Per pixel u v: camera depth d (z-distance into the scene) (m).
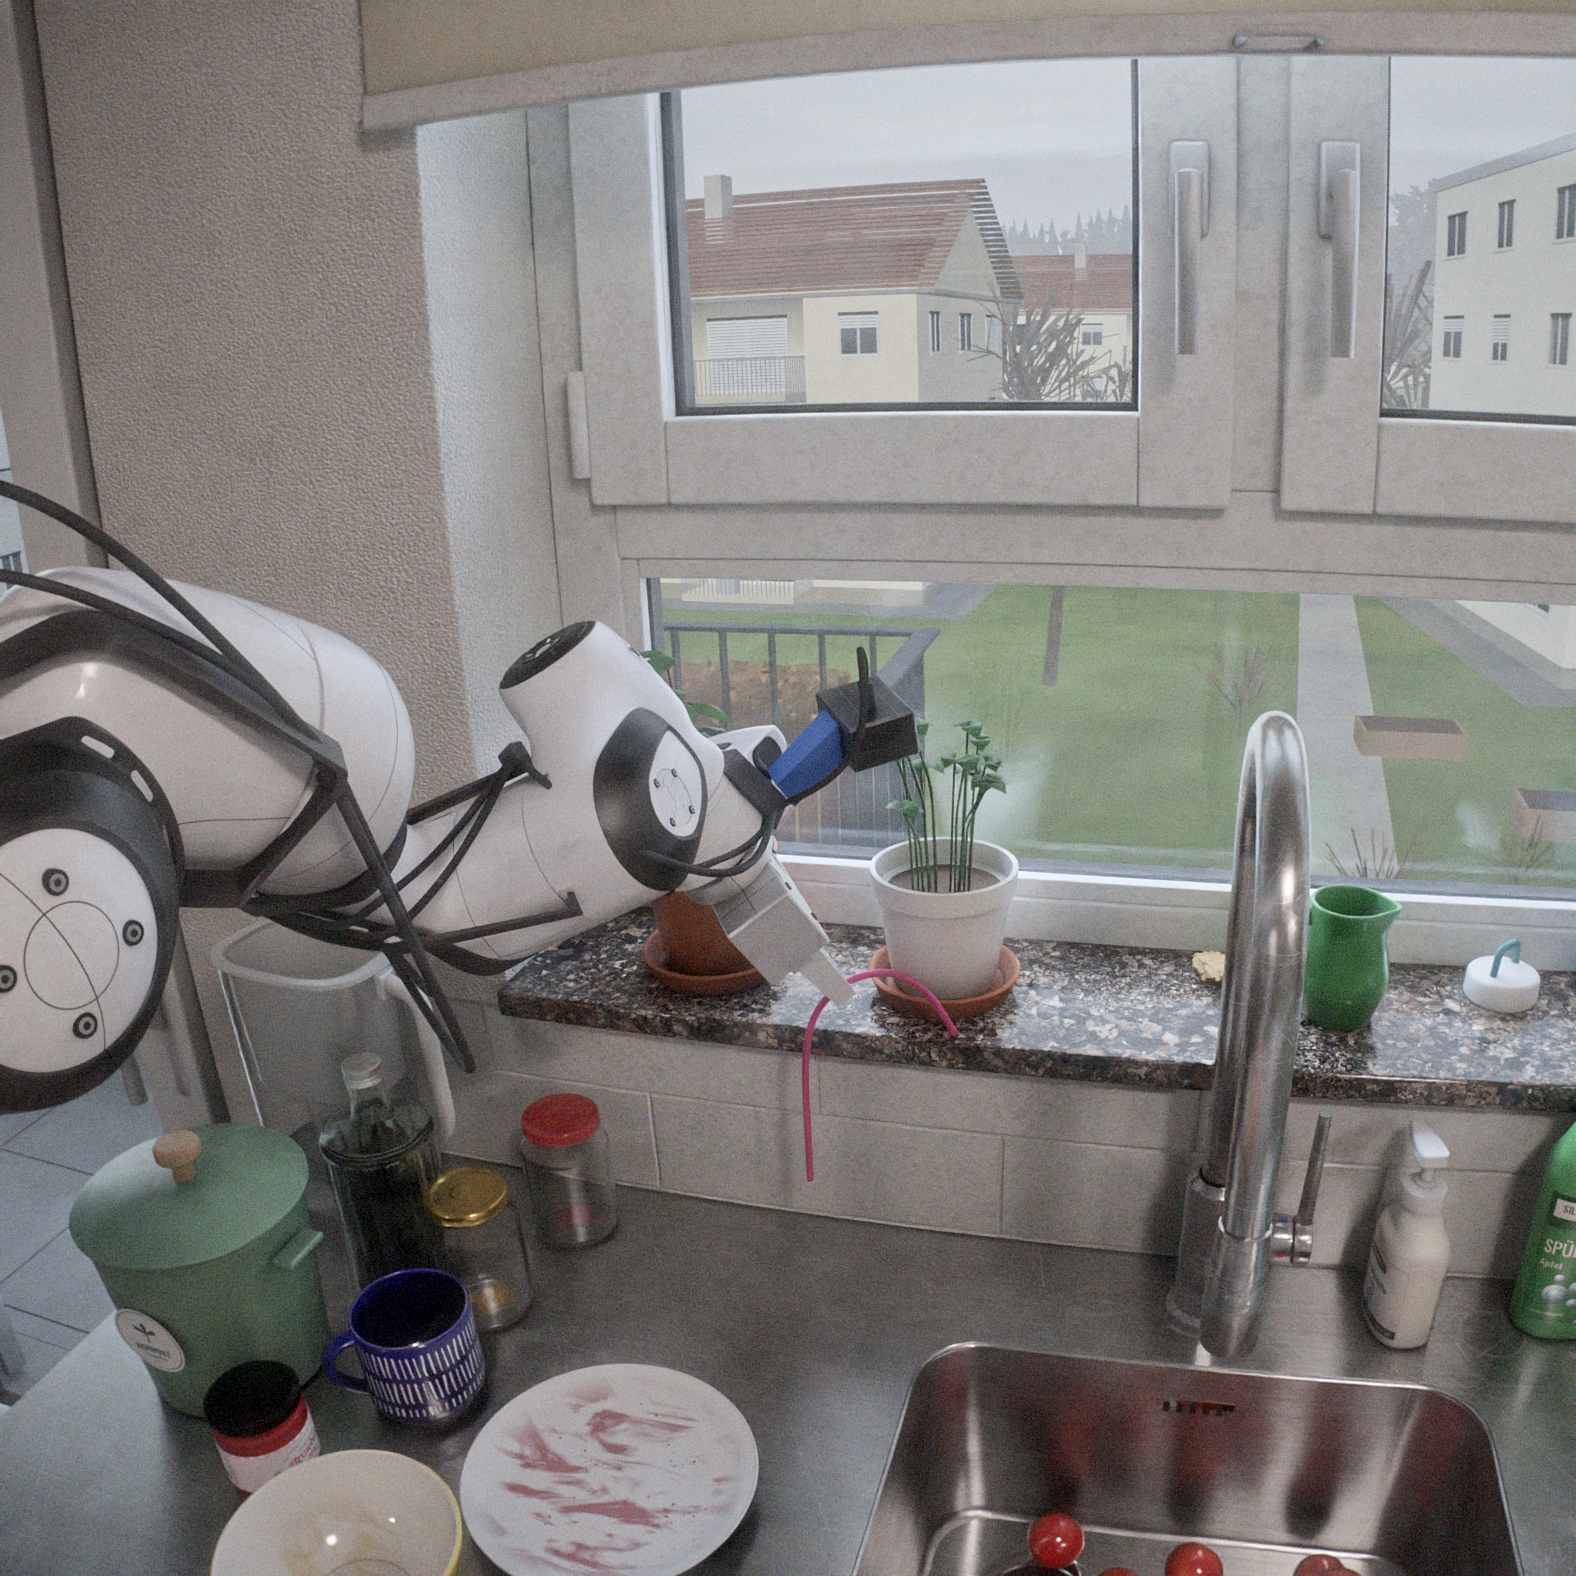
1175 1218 0.977
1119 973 1.054
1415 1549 0.846
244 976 0.968
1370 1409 0.842
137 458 1.002
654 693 0.754
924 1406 0.895
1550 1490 0.726
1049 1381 0.901
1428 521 0.932
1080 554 1.009
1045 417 0.962
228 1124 0.913
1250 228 0.897
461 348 0.946
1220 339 0.911
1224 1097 0.852
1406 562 0.946
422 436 0.930
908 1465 0.853
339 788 0.446
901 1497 0.831
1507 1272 0.921
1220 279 0.897
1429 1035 0.930
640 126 0.962
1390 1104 0.901
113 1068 0.339
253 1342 0.810
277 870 0.480
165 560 1.027
